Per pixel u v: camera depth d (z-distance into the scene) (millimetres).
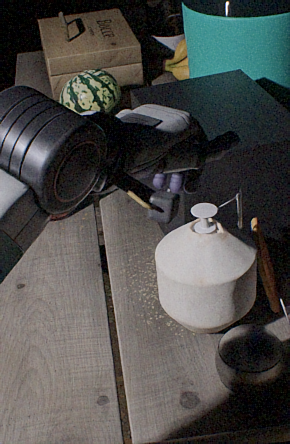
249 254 741
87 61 1348
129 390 723
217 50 1035
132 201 1038
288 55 1035
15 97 460
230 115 869
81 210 1028
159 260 751
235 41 1013
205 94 929
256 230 806
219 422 679
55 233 982
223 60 1040
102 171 498
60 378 746
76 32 1450
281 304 817
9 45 3159
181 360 754
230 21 997
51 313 837
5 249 448
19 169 446
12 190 437
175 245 745
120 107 1328
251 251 746
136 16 4014
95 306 841
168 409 698
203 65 1072
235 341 674
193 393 713
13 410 713
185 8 1056
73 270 905
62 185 452
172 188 665
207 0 1001
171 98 927
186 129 587
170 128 575
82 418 697
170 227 907
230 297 731
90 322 817
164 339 783
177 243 744
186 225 760
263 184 830
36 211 457
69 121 445
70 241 962
